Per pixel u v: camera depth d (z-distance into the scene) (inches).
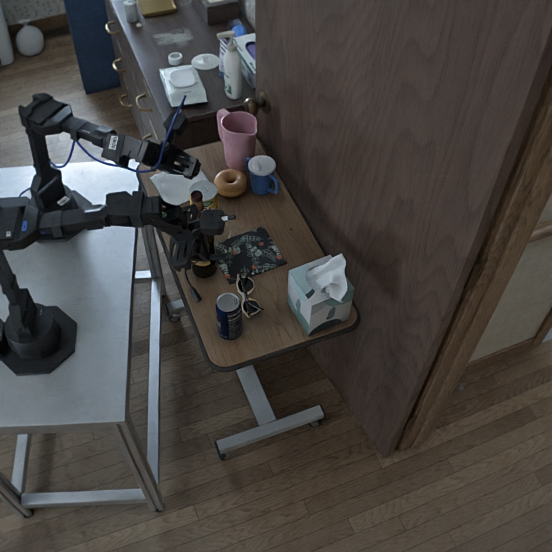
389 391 74.69
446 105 45.46
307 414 84.79
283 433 87.46
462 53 41.67
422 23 43.98
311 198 73.11
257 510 80.68
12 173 77.95
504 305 80.71
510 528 79.33
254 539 78.33
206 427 87.76
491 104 41.24
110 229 72.34
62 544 77.08
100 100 132.64
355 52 53.11
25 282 67.45
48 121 57.91
